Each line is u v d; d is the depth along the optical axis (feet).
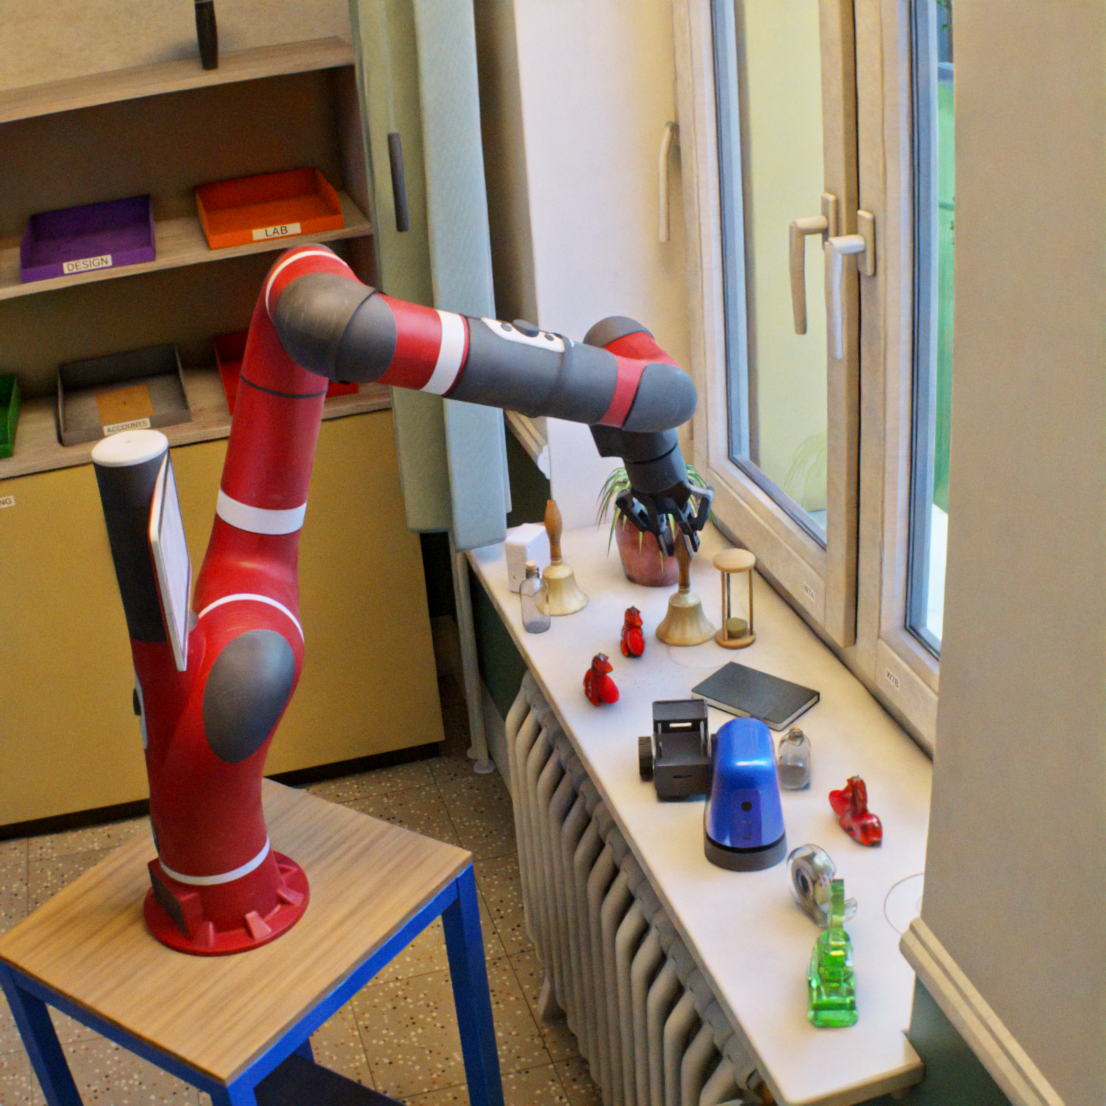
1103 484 3.040
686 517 6.565
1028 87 2.998
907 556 5.877
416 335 5.196
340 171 10.284
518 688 9.753
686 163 7.115
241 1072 5.178
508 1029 8.455
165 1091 8.077
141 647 5.363
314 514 9.863
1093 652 3.188
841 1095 4.355
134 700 5.515
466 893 6.264
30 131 9.549
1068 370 3.090
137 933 5.847
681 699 5.973
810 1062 4.464
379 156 6.957
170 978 5.594
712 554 7.614
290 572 6.007
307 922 5.879
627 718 6.322
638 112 7.187
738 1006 4.724
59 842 10.309
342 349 5.102
